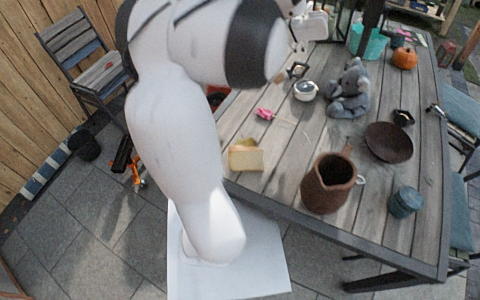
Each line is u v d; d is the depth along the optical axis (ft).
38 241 4.292
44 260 4.033
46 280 3.776
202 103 0.795
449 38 8.653
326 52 3.590
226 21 0.647
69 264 4.003
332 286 3.598
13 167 4.660
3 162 4.385
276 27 0.672
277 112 2.820
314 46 3.718
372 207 2.012
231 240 1.246
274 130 2.650
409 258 1.688
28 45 4.103
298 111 2.808
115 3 5.674
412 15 10.089
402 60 3.123
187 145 0.796
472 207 4.064
